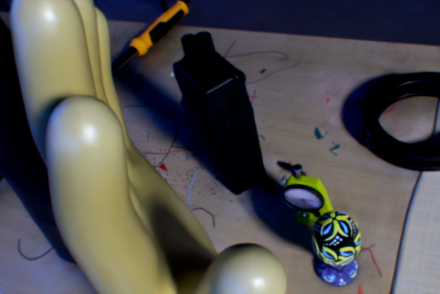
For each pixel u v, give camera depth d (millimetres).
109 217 119
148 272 151
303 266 434
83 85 127
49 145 104
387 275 411
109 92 208
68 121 99
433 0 2097
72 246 128
